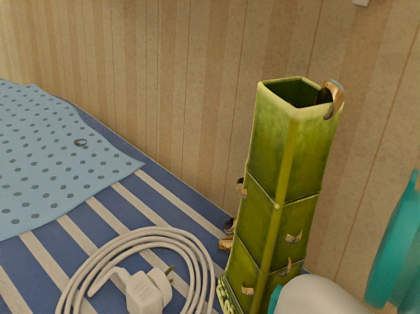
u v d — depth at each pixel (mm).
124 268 388
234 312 366
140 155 617
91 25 695
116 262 418
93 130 663
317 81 412
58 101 741
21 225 450
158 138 652
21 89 766
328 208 451
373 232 419
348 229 440
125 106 695
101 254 423
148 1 566
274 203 290
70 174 549
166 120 621
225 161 552
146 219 490
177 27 539
